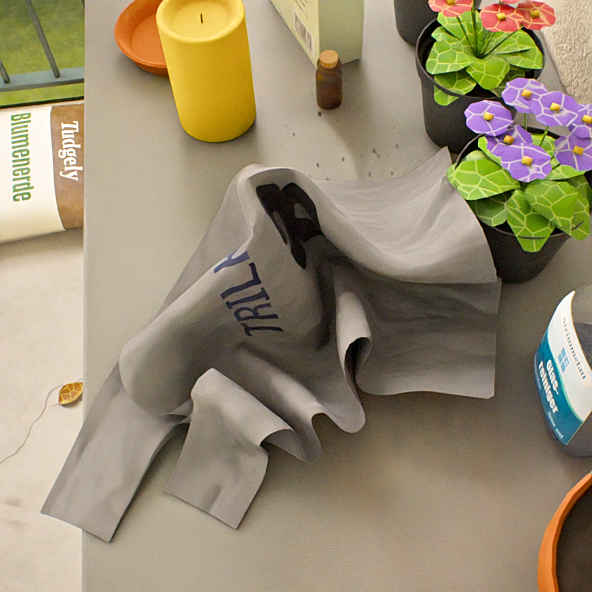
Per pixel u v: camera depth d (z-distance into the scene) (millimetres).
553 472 532
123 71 733
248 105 672
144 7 757
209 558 507
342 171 668
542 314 594
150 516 522
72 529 1413
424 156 675
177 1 619
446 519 517
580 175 557
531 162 496
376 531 514
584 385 463
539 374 535
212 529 517
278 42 749
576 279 610
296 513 521
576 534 409
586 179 572
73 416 1524
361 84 719
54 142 1743
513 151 501
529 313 595
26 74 1838
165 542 513
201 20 613
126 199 657
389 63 733
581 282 608
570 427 502
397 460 538
